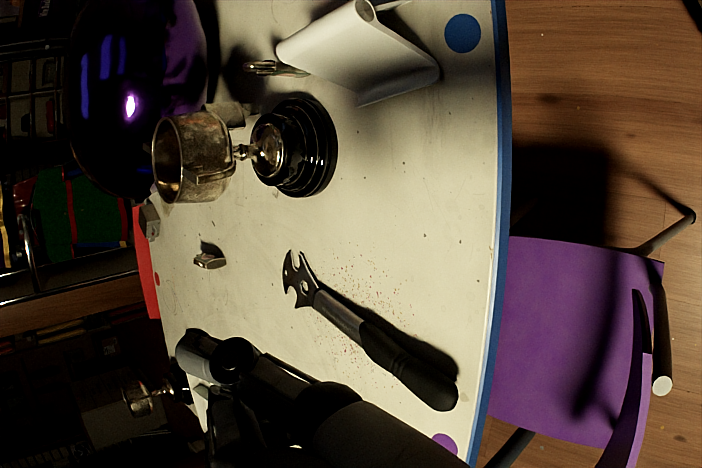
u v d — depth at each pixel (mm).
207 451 143
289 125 383
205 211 623
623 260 443
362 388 437
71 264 2428
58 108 3814
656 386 236
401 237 364
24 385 3817
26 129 3413
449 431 360
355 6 243
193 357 133
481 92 283
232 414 126
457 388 347
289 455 95
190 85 442
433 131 320
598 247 466
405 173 348
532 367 568
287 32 419
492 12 262
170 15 403
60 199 2154
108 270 2311
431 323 356
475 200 306
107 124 410
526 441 672
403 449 89
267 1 434
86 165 470
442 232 332
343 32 262
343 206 407
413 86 312
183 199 332
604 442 477
